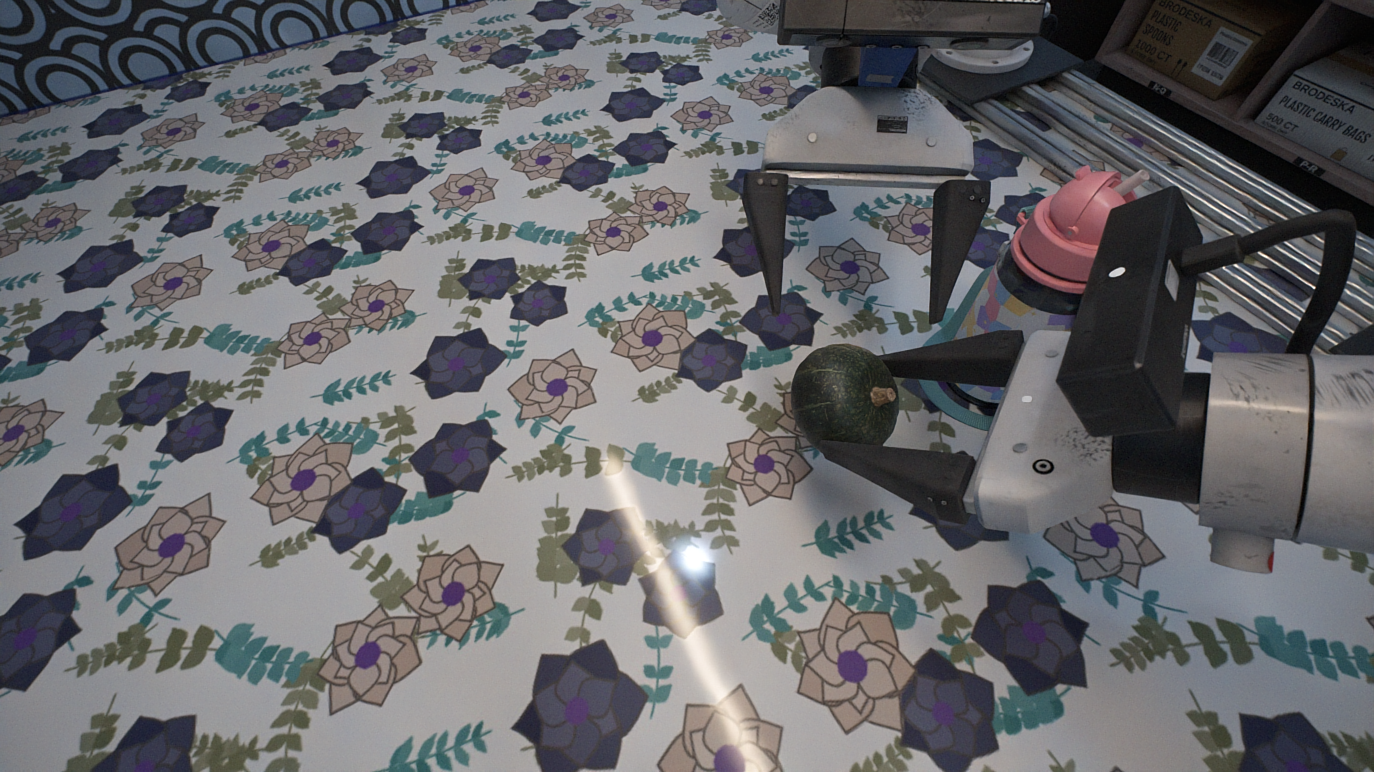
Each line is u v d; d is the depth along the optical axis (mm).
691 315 547
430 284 581
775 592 402
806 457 460
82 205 672
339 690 377
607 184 661
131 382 524
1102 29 2078
